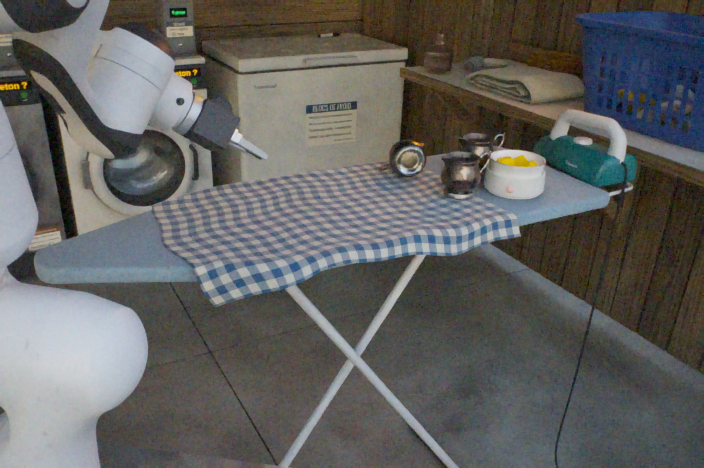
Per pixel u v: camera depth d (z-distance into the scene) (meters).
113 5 3.035
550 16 2.454
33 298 0.570
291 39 3.273
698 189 2.058
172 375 2.194
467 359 2.312
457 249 1.197
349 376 2.210
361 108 3.147
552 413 2.065
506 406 2.090
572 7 2.355
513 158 1.376
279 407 2.061
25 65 0.695
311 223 1.206
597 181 1.429
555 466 1.862
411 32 3.259
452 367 2.268
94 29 0.686
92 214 2.770
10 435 0.588
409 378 2.208
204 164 2.910
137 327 0.586
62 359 0.539
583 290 2.570
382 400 2.103
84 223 2.770
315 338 2.408
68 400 0.551
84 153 2.651
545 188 1.398
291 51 2.970
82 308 0.563
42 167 2.598
